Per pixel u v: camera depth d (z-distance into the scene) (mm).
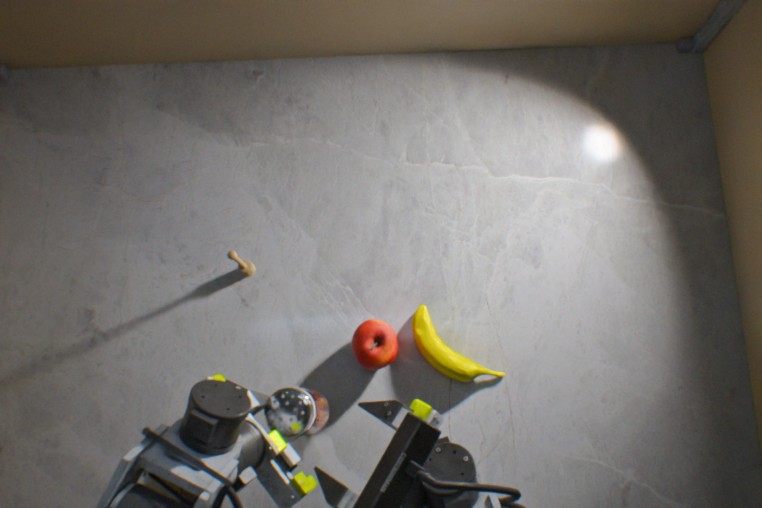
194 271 1016
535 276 1013
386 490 628
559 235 1026
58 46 1024
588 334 995
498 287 1010
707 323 998
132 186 1044
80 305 1006
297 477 723
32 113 1069
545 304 1005
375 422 970
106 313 1003
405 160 1051
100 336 996
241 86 1077
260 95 1074
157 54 1059
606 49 1089
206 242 1025
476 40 1058
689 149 1054
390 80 1079
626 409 973
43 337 996
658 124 1063
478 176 1046
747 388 979
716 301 1005
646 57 1086
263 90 1076
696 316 1000
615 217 1032
